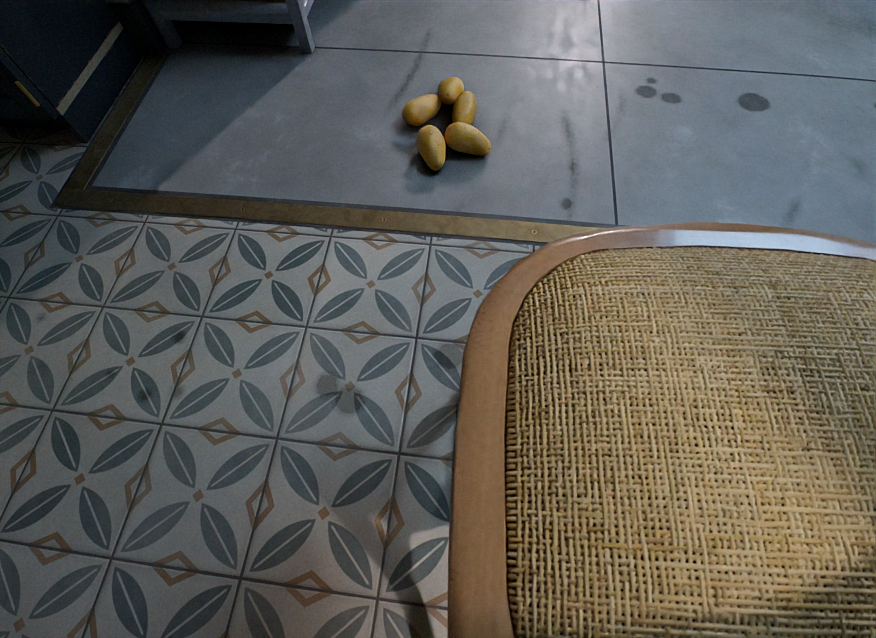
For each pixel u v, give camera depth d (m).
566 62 1.142
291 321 0.837
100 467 0.729
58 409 0.775
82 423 0.763
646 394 0.280
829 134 1.011
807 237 0.359
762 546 0.240
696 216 0.918
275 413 0.762
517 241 0.901
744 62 1.127
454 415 0.752
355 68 1.154
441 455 0.724
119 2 1.096
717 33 1.182
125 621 0.634
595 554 0.248
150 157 1.035
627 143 1.012
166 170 1.015
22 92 0.916
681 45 1.163
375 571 0.654
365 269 0.883
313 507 0.695
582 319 0.313
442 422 0.748
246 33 1.236
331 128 1.058
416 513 0.687
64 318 0.854
